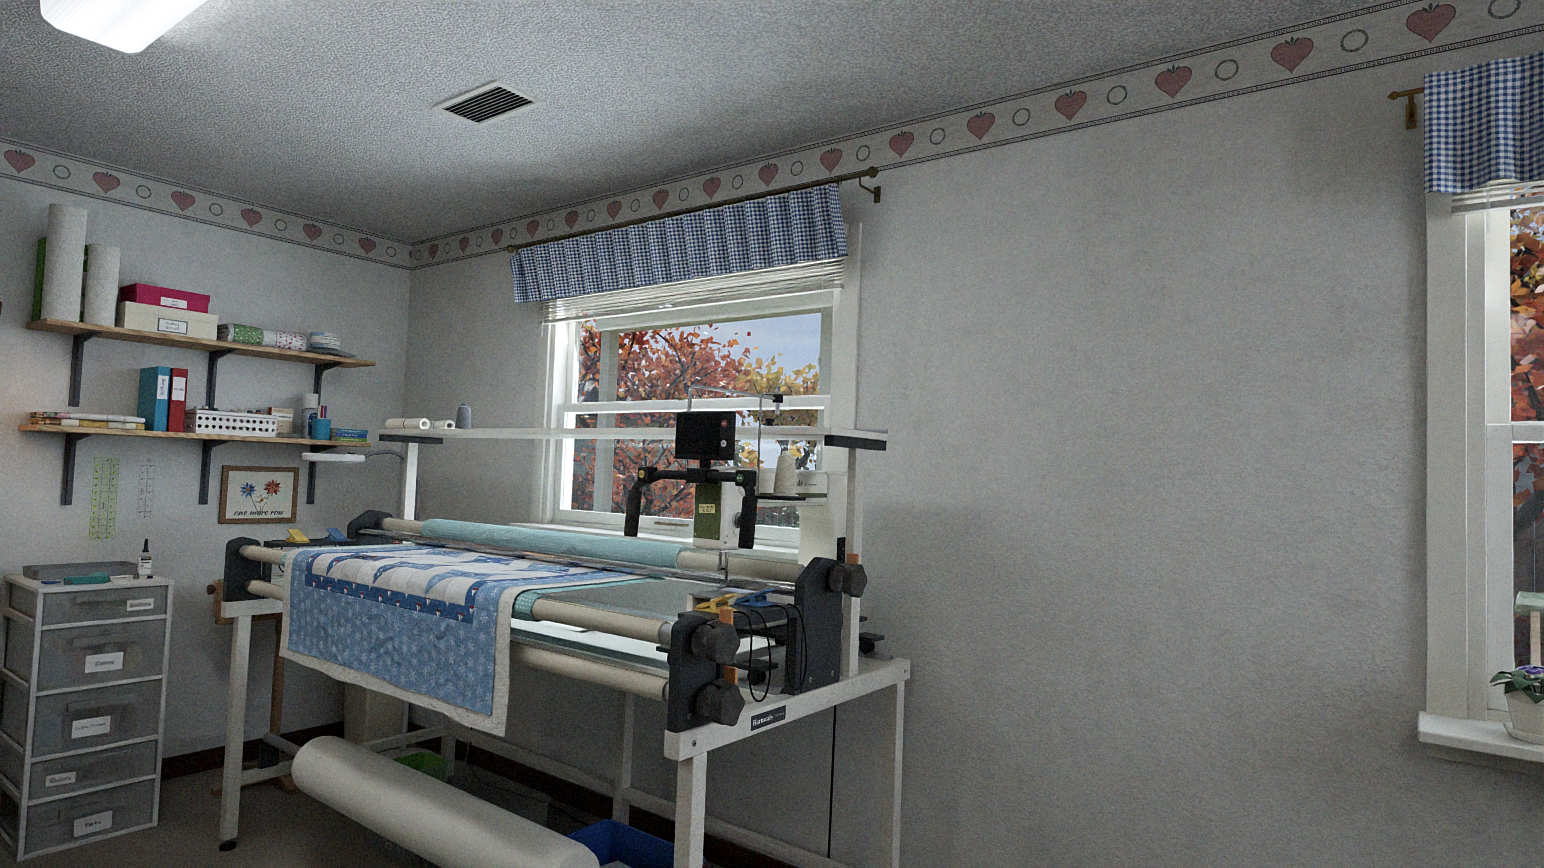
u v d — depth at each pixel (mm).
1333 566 1834
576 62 2259
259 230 3609
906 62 2193
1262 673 1901
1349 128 1865
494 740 3232
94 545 3158
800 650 1865
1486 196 1685
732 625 1562
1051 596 2193
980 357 2350
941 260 2439
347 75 2386
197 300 3239
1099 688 2108
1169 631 2021
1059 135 2254
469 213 3658
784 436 2155
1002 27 2008
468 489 3758
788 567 2021
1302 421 1885
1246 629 1925
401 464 4101
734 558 2132
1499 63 1623
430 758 3234
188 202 3399
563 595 3335
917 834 2377
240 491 3540
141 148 3021
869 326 2570
